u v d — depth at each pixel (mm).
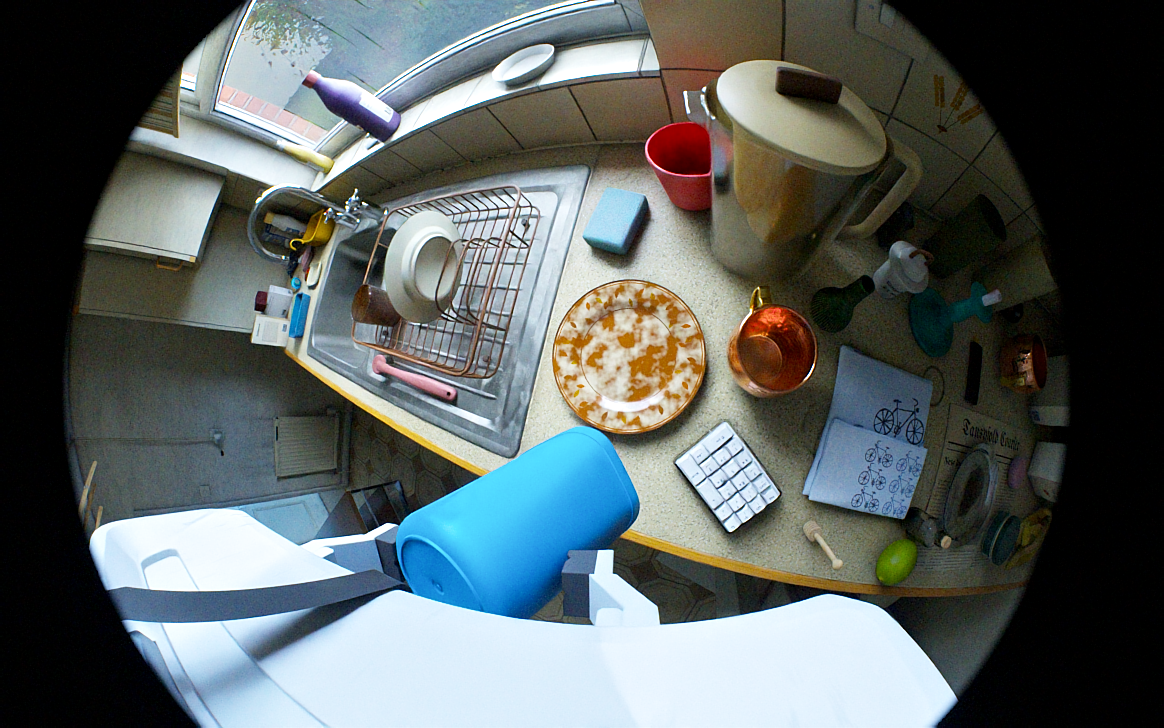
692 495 352
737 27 121
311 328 808
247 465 1325
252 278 867
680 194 319
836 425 267
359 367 643
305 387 1743
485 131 421
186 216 323
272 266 948
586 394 397
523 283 466
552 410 433
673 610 1152
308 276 849
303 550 56
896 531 220
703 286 356
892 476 228
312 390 1804
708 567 1102
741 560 318
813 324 297
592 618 72
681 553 351
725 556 327
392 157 508
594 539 107
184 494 800
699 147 302
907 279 182
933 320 193
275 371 1489
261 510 1822
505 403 466
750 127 119
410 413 555
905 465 217
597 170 418
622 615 54
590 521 109
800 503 294
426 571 76
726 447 320
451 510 80
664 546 361
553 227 442
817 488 273
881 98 95
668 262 374
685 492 356
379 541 87
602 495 124
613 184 407
